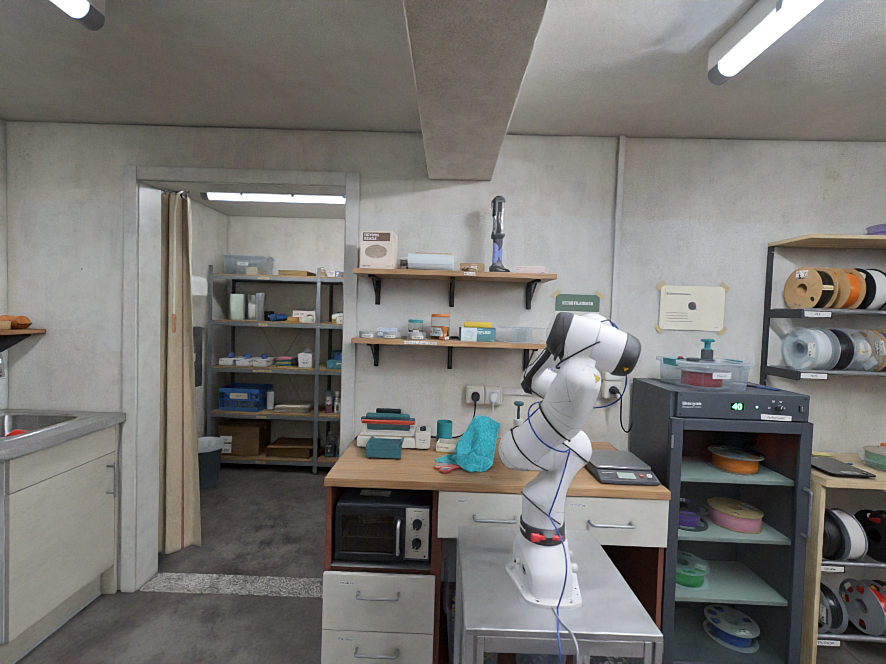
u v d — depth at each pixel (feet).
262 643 5.949
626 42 4.332
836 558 5.655
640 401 6.312
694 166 6.545
